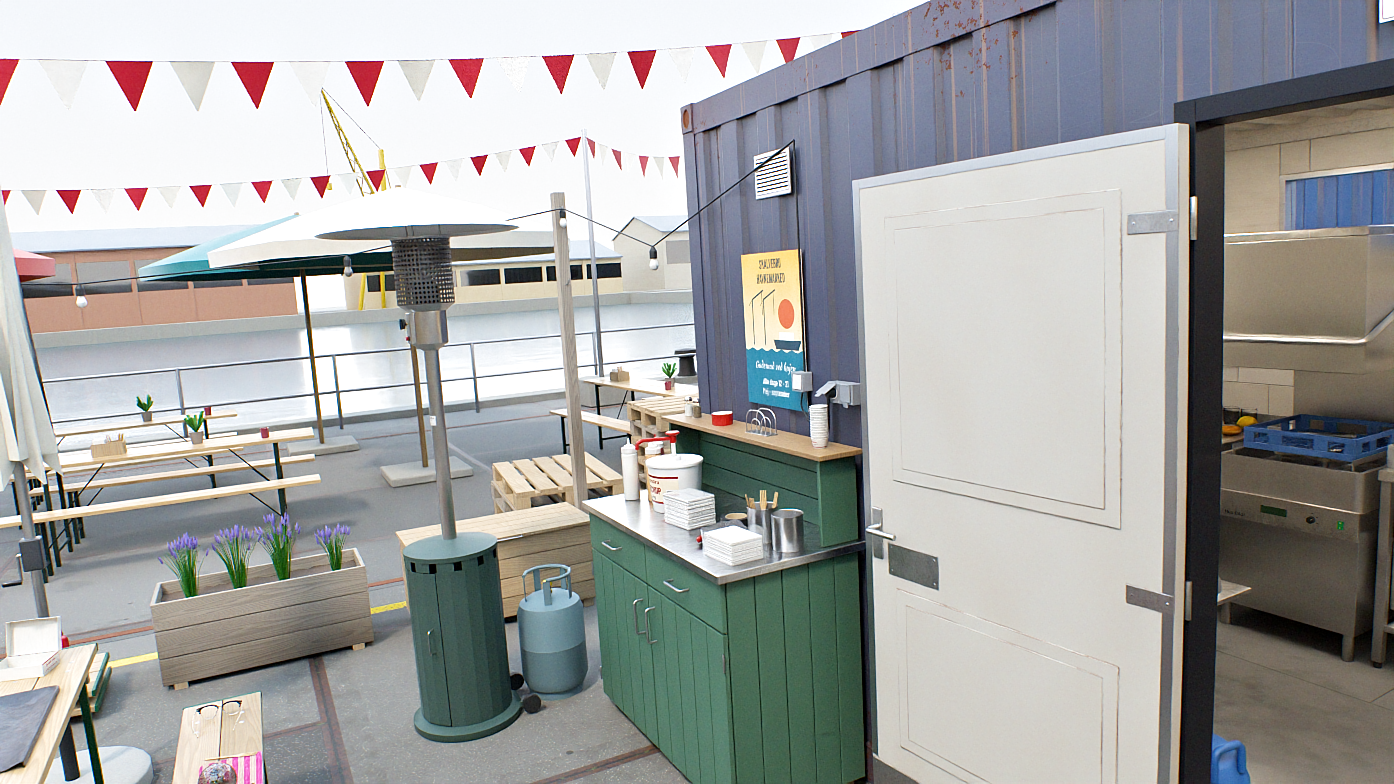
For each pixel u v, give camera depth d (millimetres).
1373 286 3531
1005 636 2335
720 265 3720
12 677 2549
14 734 2206
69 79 5170
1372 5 1509
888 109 2685
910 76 2558
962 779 2527
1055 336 2098
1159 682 1977
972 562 2408
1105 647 2086
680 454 3635
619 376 9670
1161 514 1929
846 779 3049
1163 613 1949
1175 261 1834
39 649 2675
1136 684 2027
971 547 2405
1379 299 3564
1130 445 1973
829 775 3011
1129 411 1966
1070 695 2179
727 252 3655
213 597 4259
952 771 2557
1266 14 1679
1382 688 3507
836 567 2945
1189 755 2006
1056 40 2119
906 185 2447
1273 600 4006
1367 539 3684
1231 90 1760
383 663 4415
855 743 3054
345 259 4647
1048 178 2067
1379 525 3616
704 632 2876
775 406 3425
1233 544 4153
